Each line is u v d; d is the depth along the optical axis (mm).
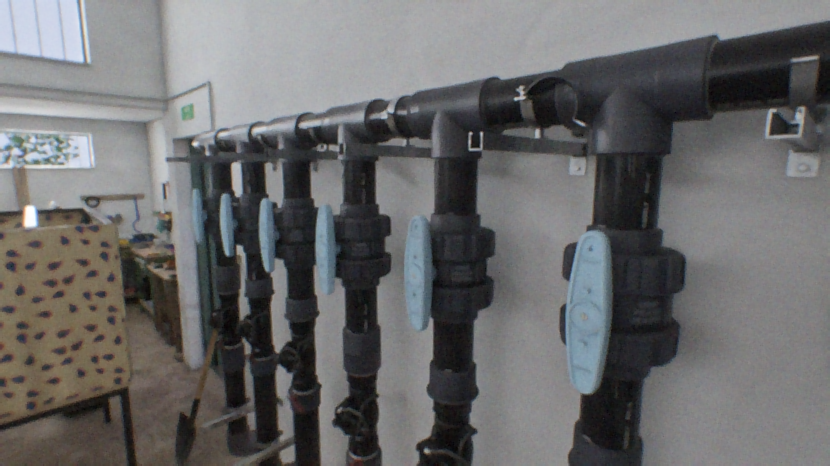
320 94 1807
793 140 483
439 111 982
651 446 963
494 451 1304
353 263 1274
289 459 2427
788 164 742
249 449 2422
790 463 785
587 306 681
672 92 642
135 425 2983
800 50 539
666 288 691
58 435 2869
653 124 680
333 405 1997
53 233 1821
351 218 1284
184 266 3653
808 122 490
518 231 1161
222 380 3621
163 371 3778
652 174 703
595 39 962
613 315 707
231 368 2304
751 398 819
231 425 2364
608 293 664
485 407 1313
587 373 701
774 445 800
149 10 3317
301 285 1639
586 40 976
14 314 1759
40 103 4155
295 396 1611
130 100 3292
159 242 5290
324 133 1353
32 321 1808
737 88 594
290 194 1585
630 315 709
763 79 570
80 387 1945
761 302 792
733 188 806
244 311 2700
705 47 610
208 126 2833
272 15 2041
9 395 1781
